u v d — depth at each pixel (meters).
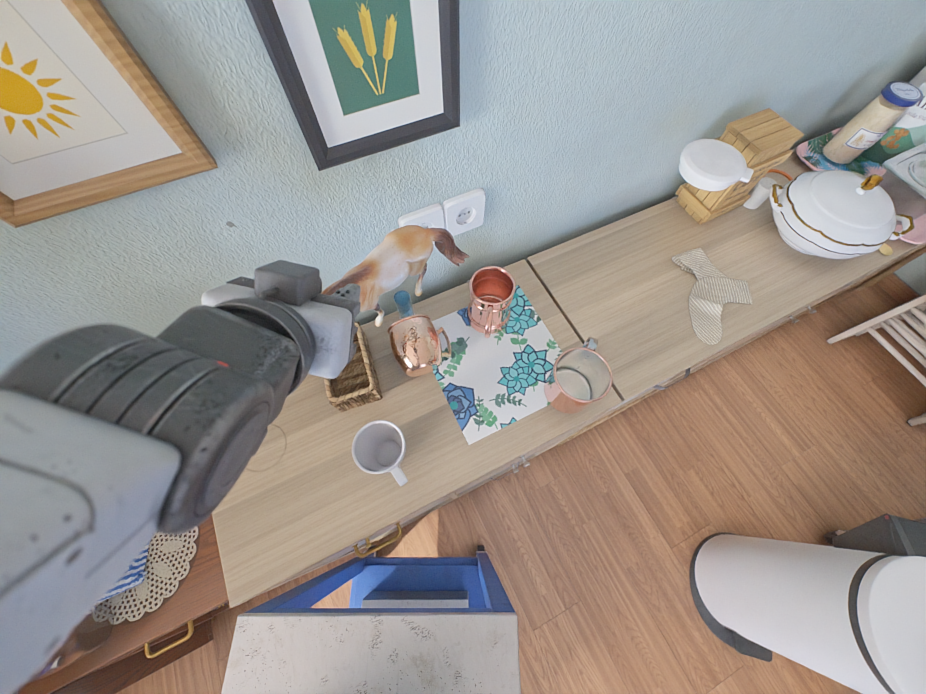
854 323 1.646
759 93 0.746
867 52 0.800
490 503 1.322
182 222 0.433
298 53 0.341
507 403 0.688
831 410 1.478
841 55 0.764
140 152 0.351
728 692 1.111
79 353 0.128
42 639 0.090
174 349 0.154
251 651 0.499
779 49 0.658
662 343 0.744
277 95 0.368
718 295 0.788
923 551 0.753
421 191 0.559
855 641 0.721
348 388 0.689
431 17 0.365
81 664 0.607
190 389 0.137
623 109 0.607
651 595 1.211
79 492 0.090
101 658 0.610
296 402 0.685
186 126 0.344
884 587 0.717
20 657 0.085
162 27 0.293
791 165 0.963
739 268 0.823
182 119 0.339
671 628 1.175
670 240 0.855
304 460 0.643
